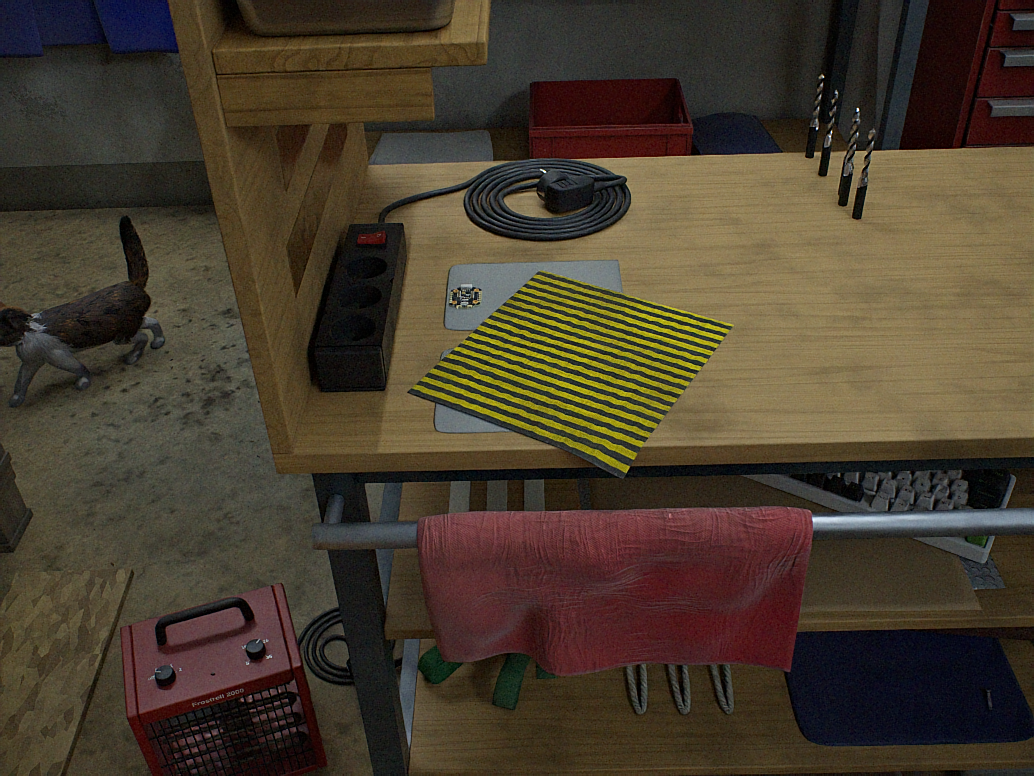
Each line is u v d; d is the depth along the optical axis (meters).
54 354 2.200
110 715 1.615
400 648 1.700
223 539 1.912
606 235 1.070
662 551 0.806
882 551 1.029
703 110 2.801
